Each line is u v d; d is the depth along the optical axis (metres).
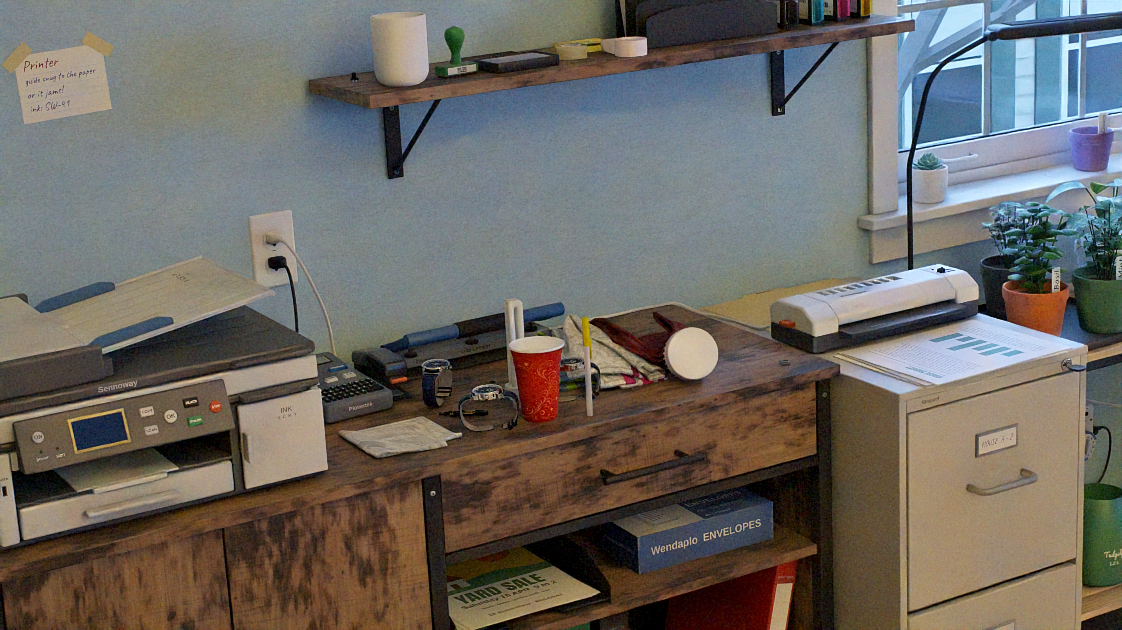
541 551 3.078
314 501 2.580
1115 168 3.862
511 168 3.188
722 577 3.003
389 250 3.104
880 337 3.174
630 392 2.918
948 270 3.287
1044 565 3.146
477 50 3.112
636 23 3.109
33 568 2.400
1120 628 3.766
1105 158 3.839
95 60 2.800
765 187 3.460
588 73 2.974
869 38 3.500
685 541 3.036
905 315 3.185
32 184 2.790
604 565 3.050
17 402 2.390
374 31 2.836
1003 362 3.009
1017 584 3.124
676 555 3.033
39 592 2.434
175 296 2.650
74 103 2.797
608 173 3.286
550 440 2.753
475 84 2.878
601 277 3.321
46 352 2.426
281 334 2.615
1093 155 3.829
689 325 3.245
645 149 3.314
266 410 2.553
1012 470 3.065
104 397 2.447
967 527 3.040
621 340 2.977
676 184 3.361
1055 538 3.146
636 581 2.984
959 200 3.661
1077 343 3.108
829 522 3.079
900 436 2.931
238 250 2.972
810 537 3.108
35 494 2.448
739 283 3.474
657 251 3.369
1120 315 3.466
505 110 3.160
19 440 2.384
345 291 3.079
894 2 3.504
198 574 2.540
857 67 3.511
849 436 3.036
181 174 2.901
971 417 2.996
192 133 2.897
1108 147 3.833
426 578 2.720
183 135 2.891
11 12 2.726
